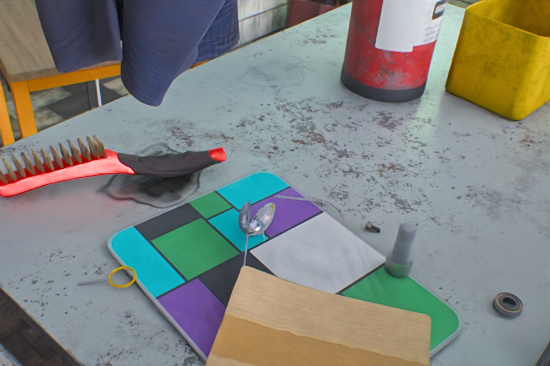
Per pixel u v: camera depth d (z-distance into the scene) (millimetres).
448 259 728
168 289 654
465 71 1025
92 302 638
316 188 822
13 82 1069
